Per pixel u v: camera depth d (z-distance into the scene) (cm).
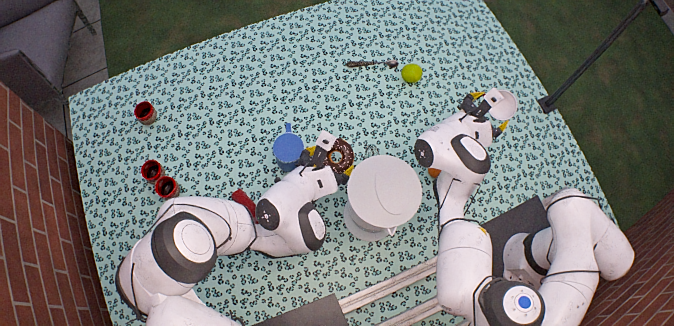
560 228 73.6
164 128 122.2
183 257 51.3
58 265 98.3
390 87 129.6
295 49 133.8
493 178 119.7
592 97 226.9
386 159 93.2
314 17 139.1
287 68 131.0
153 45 228.4
